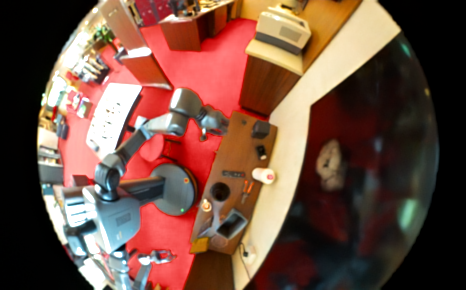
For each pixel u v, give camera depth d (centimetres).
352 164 15.0
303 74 64.9
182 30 113.8
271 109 128.3
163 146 91.7
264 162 87.3
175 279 94.1
